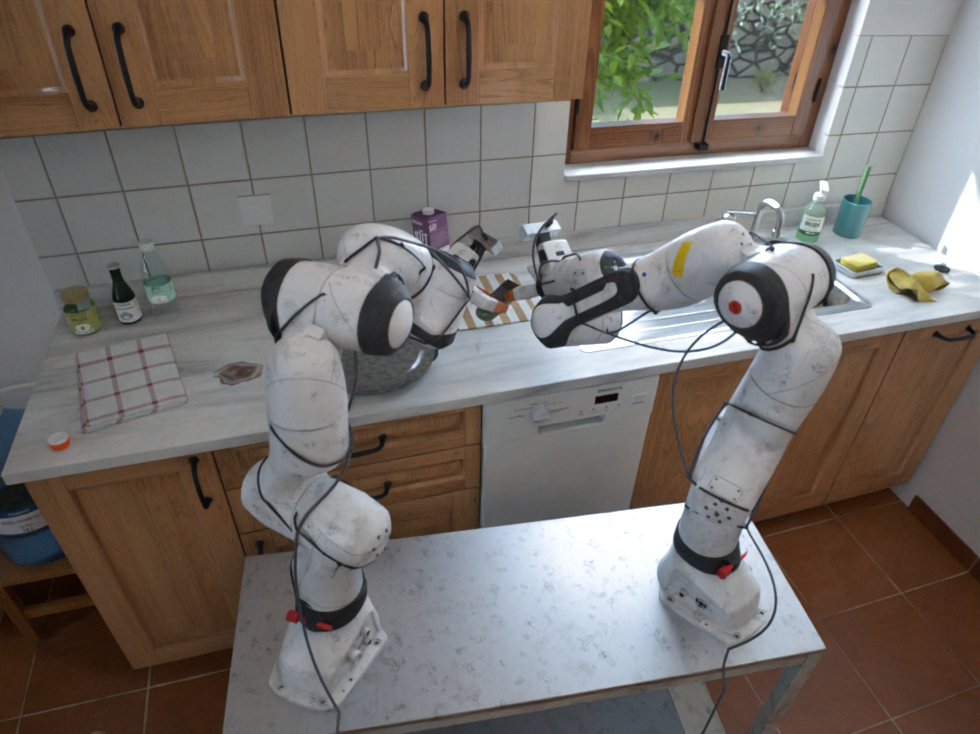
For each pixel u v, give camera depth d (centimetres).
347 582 109.4
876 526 240.0
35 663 189.1
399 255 98.1
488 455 165.6
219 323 170.7
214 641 181.6
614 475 185.1
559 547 140.8
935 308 188.4
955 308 188.8
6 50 111.6
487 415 157.0
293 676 112.4
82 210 161.3
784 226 227.2
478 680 117.5
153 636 174.4
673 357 165.5
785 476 216.1
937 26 200.2
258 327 169.9
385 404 148.1
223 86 125.0
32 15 110.3
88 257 168.3
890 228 229.5
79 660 190.6
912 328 183.9
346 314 88.6
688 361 165.1
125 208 164.1
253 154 165.6
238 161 165.5
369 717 111.7
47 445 134.5
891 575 223.3
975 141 200.9
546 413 159.9
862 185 213.8
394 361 160.0
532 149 186.5
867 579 221.9
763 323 91.6
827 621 209.0
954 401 222.2
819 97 211.4
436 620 126.5
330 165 172.8
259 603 127.9
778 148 218.7
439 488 171.1
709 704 172.4
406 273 100.8
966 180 205.9
